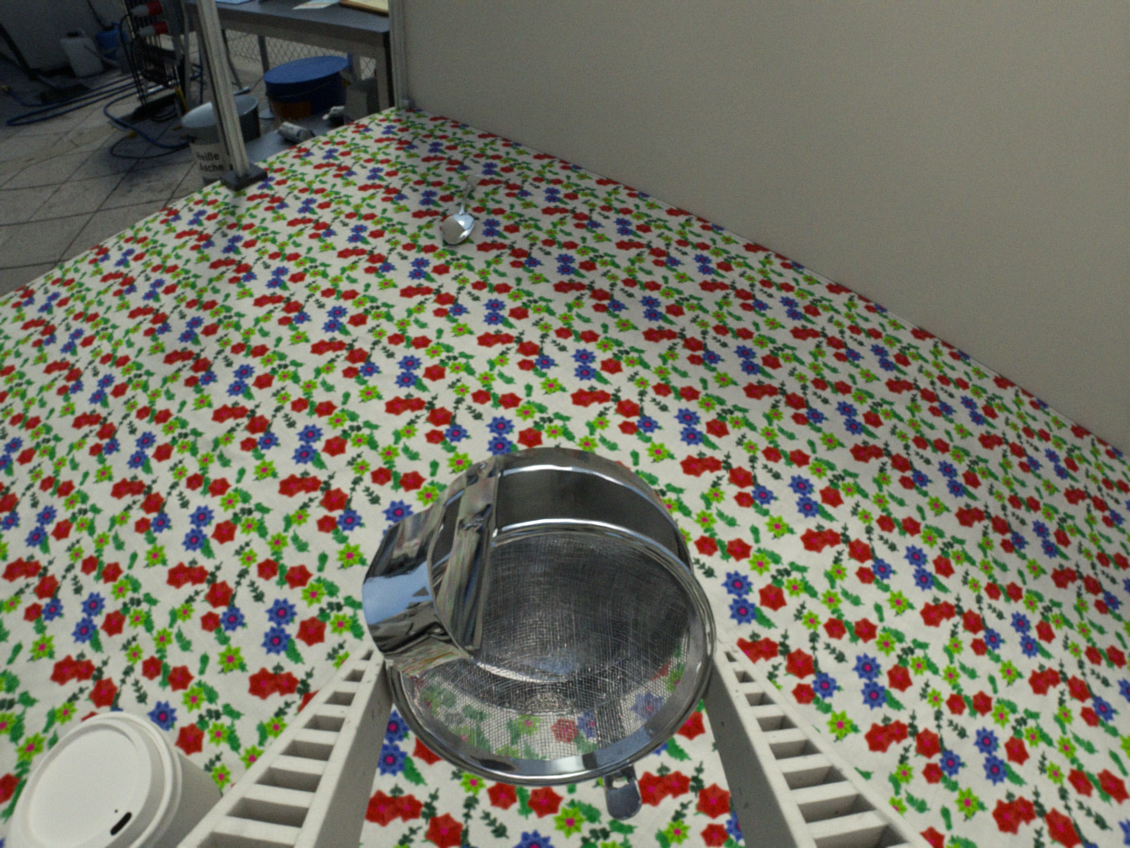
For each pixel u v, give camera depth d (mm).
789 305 706
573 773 136
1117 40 405
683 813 344
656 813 343
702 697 139
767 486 526
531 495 161
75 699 343
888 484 535
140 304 638
